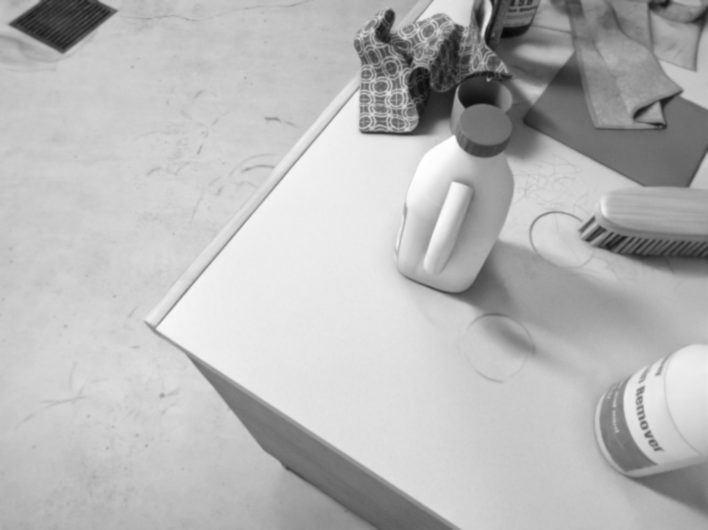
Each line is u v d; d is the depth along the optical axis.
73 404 1.421
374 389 0.560
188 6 2.158
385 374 0.567
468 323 0.597
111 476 1.342
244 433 1.401
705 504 0.518
